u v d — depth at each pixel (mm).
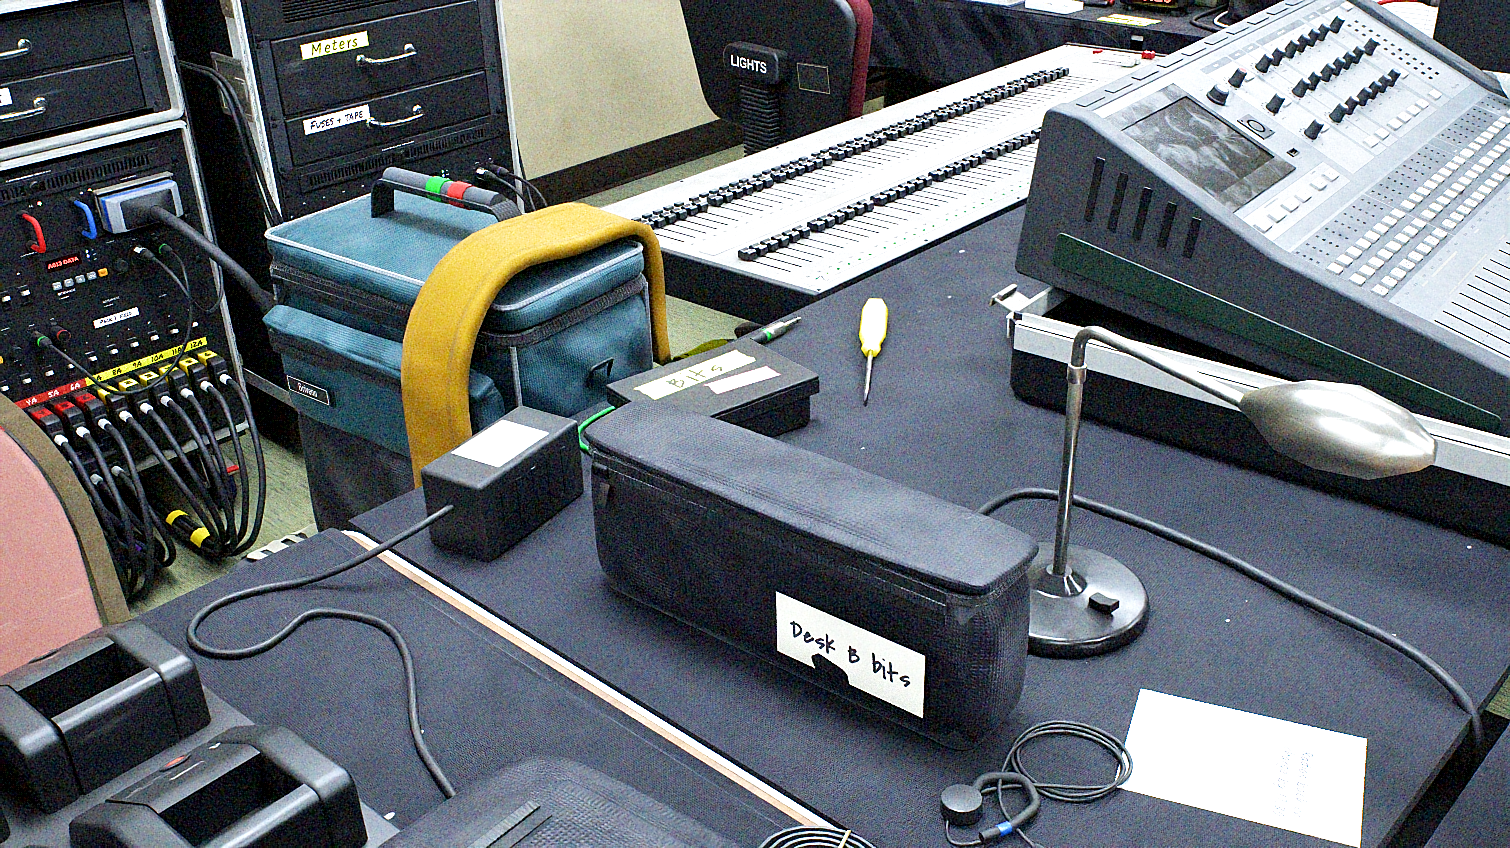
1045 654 977
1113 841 823
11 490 1196
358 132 2516
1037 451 1234
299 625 1039
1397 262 1219
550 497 1148
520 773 713
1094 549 1095
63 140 2204
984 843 825
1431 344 1112
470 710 947
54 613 1230
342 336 1362
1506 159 1456
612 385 1260
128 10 2240
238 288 2652
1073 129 1237
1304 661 966
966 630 843
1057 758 887
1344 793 852
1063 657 976
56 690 873
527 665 989
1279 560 1074
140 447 2463
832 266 1628
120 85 2265
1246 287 1191
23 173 2183
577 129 4074
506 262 1246
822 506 892
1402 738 894
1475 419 1111
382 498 1408
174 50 2297
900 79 4024
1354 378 1160
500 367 1289
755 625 956
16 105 2159
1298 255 1194
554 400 1322
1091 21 2707
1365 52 1571
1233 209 1214
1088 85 2313
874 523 873
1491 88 1611
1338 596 1031
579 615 1037
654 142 4310
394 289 1325
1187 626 1004
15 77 2151
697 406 1219
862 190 1872
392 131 2566
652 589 1016
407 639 1020
